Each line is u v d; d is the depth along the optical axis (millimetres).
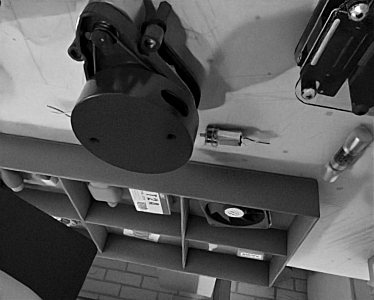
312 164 272
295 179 284
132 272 2066
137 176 287
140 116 172
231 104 235
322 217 335
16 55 235
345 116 225
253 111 237
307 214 265
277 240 355
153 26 166
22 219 54
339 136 241
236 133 250
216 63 210
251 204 271
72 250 55
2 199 54
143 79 168
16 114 290
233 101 233
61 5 197
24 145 307
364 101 162
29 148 304
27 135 313
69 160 297
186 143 183
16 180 354
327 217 333
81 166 293
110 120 179
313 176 284
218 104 237
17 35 220
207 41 198
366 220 325
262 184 282
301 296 1997
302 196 275
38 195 387
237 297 1987
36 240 52
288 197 274
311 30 172
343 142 245
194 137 185
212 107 241
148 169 211
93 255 57
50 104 271
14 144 307
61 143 308
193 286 1666
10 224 52
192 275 1529
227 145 272
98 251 448
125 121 178
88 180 285
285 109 230
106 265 2086
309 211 267
